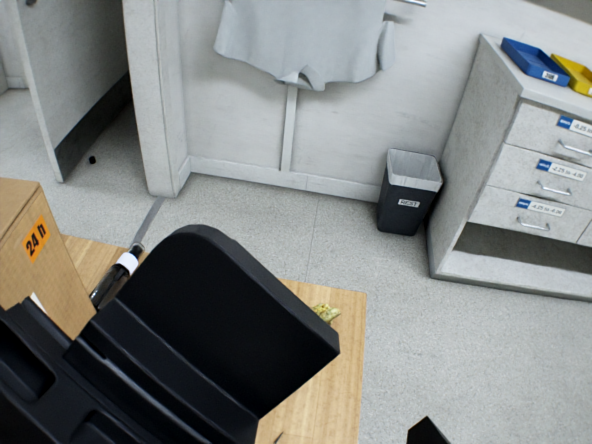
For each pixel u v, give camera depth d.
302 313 0.056
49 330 0.051
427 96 1.557
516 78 1.007
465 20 1.306
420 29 1.370
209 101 1.734
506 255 1.655
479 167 1.265
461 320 1.512
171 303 0.055
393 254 1.737
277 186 1.992
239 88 1.670
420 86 1.533
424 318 1.510
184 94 1.725
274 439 0.351
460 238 1.705
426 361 1.375
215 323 0.055
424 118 1.628
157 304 0.055
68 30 1.623
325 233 1.792
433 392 1.288
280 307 0.054
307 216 1.859
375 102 1.619
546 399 1.264
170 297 0.054
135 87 1.471
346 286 1.593
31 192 0.265
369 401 1.256
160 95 1.486
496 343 1.441
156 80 1.440
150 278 0.054
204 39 1.531
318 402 0.382
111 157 2.057
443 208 1.604
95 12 1.817
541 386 1.304
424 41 1.400
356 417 0.373
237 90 1.678
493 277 1.557
